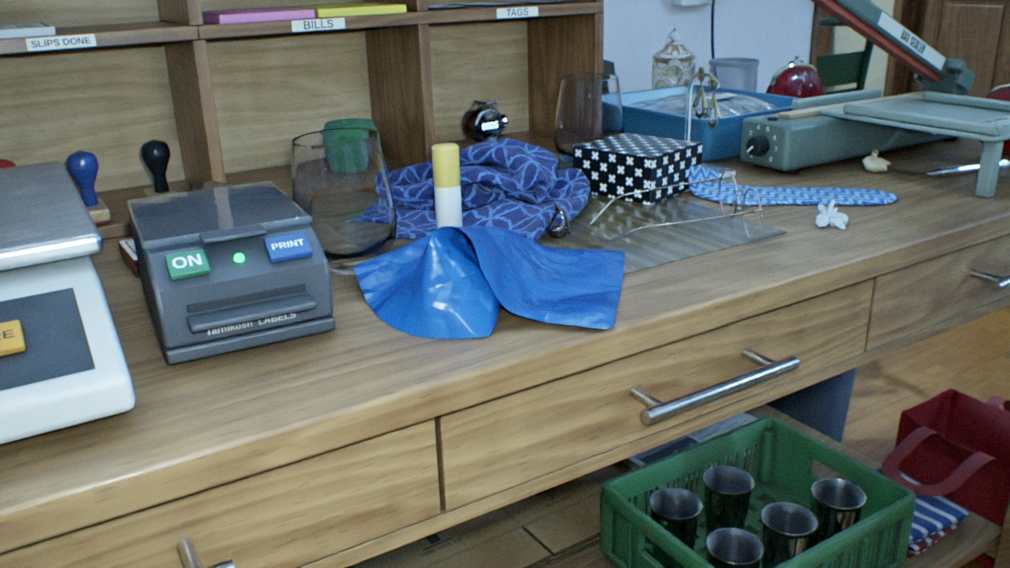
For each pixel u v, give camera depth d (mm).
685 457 1297
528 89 1266
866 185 978
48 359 478
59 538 470
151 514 495
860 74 2058
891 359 2239
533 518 1333
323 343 601
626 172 924
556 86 1202
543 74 1224
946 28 3671
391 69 1061
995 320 2457
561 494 1392
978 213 860
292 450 498
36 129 940
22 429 456
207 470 473
